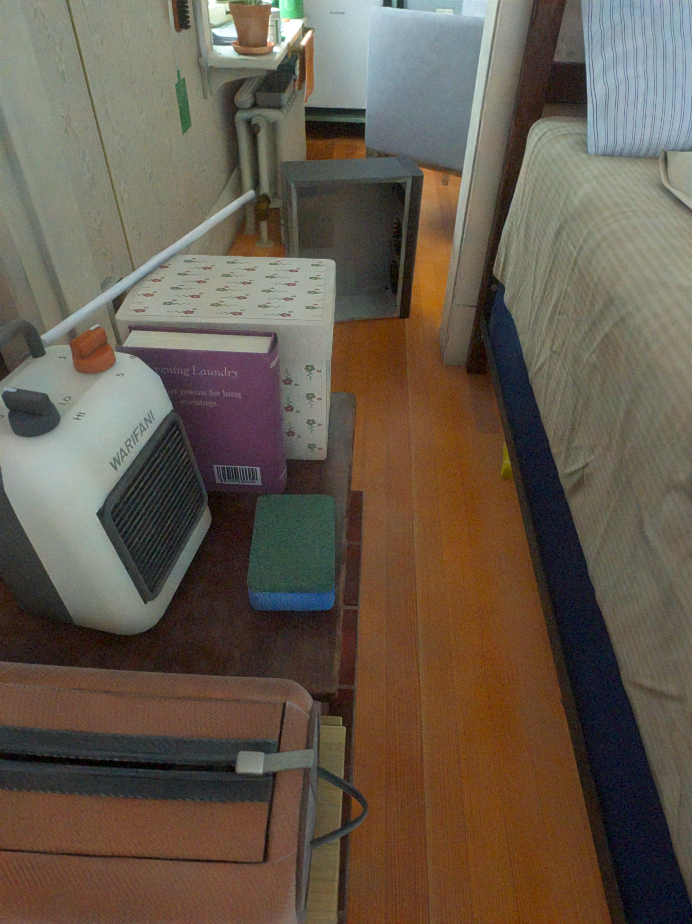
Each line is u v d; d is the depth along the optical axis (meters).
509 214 1.264
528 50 1.162
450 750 0.928
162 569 0.429
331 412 0.633
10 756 0.340
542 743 0.939
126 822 0.265
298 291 0.511
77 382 0.372
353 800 0.872
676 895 0.534
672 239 0.722
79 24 1.090
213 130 2.016
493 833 0.846
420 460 1.415
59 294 0.864
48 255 0.824
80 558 0.365
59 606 0.412
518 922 0.772
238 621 0.445
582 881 0.806
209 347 0.451
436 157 2.095
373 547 1.218
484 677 1.018
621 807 0.648
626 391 0.672
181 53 1.654
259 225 2.426
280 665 0.421
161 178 1.548
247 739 0.289
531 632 1.084
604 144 0.963
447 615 1.105
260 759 0.273
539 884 0.803
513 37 1.185
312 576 0.438
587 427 0.781
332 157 3.112
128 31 1.301
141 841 0.261
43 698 0.304
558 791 0.888
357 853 0.823
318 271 0.540
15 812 0.266
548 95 1.218
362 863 0.815
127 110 1.317
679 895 0.529
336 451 0.588
